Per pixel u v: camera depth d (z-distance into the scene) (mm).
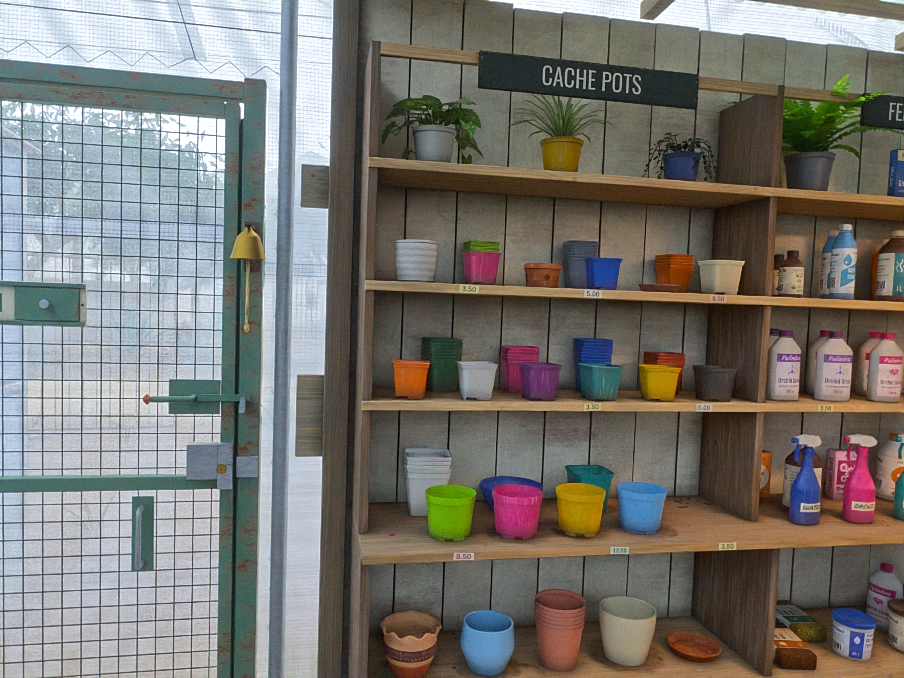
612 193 1936
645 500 1783
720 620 2079
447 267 2012
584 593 2164
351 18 1869
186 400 1881
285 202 1960
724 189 1858
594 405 1825
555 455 2117
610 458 2151
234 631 2057
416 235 1988
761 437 1939
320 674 1972
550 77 1739
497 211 2028
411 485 1878
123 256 1910
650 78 1791
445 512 1687
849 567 2350
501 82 1715
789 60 2184
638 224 2117
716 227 2146
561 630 1837
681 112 2125
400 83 1953
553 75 1740
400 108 1796
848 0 2102
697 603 2203
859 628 1966
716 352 2131
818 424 2291
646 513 1791
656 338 2159
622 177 1799
